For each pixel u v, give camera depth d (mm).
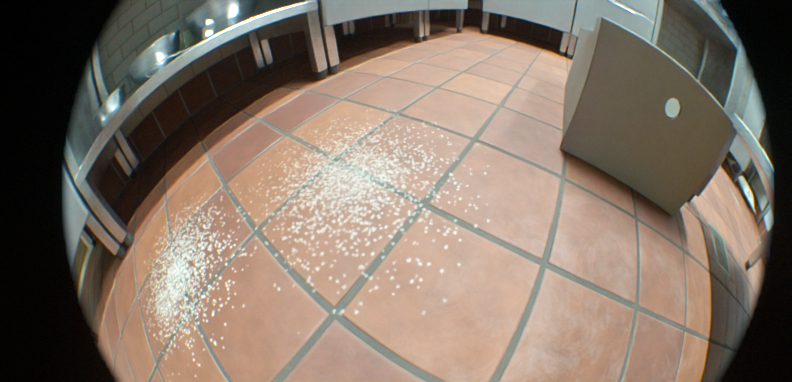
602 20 163
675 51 579
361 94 482
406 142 351
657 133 199
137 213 240
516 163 319
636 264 193
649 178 247
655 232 222
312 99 483
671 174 207
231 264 205
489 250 228
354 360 154
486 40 997
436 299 195
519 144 351
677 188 205
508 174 303
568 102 392
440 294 198
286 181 298
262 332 159
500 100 462
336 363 151
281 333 163
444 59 674
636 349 120
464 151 338
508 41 1053
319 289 198
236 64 677
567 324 165
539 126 395
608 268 198
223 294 178
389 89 495
